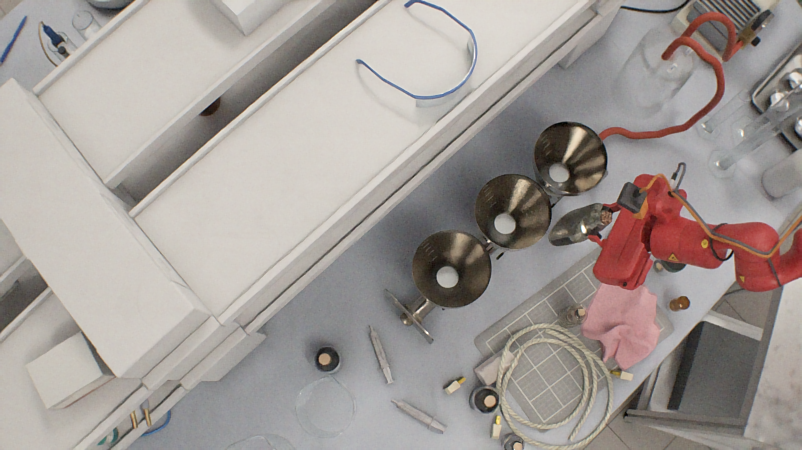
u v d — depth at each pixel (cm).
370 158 106.4
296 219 104.7
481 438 142.5
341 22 131.6
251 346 141.8
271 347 146.5
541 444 141.3
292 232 104.3
